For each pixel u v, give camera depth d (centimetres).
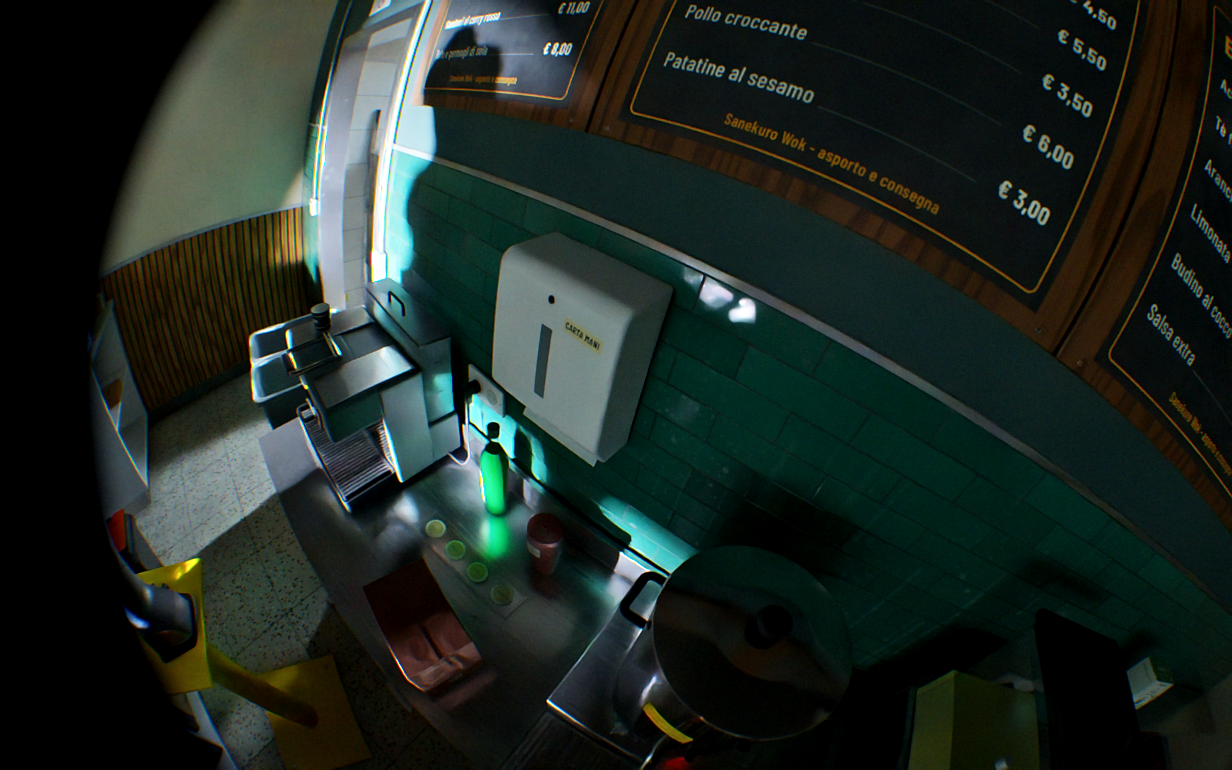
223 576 49.5
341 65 73.6
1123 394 34.1
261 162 81.9
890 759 43.5
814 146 39.4
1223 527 29.8
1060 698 25.3
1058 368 40.1
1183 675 38.1
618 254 57.6
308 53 68.8
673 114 43.3
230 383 108.8
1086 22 18.6
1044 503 46.3
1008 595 53.9
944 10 26.4
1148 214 25.3
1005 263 36.2
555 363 54.9
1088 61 21.3
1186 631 36.7
